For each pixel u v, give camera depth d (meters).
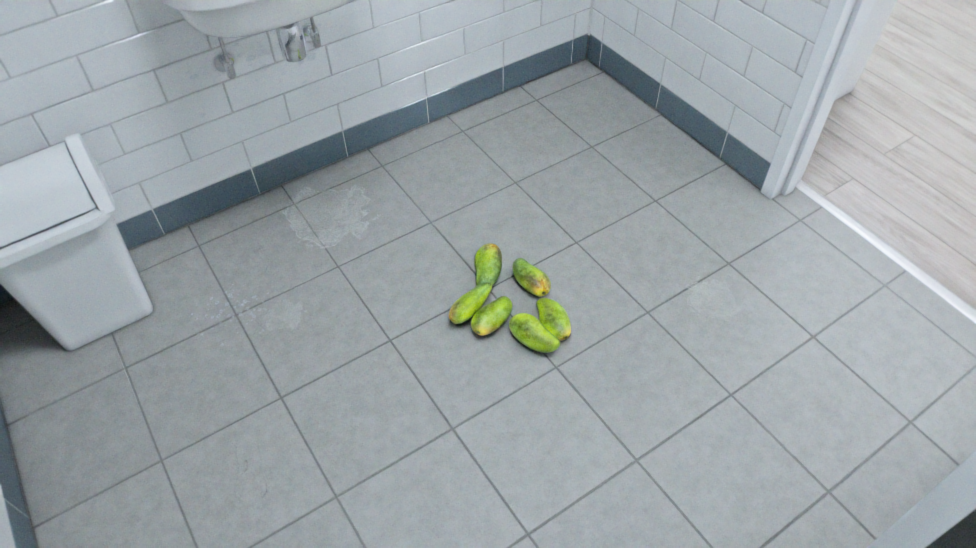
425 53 2.190
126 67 1.697
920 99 2.456
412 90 2.256
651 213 2.105
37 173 1.516
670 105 2.346
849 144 2.300
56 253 1.581
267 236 2.065
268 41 1.870
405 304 1.900
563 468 1.596
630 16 2.317
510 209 2.122
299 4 1.422
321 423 1.676
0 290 1.879
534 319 1.779
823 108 1.910
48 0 1.504
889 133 2.335
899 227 2.059
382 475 1.591
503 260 1.994
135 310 1.842
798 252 2.001
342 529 1.512
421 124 2.373
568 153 2.281
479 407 1.699
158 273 1.980
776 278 1.941
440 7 2.109
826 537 1.484
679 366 1.764
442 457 1.617
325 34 1.951
